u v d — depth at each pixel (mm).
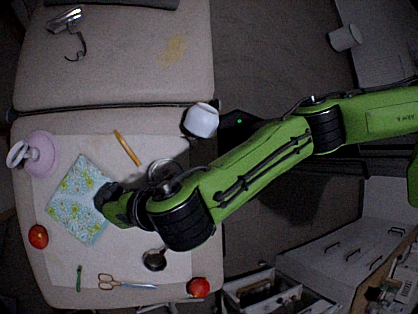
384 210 1852
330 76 1968
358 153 660
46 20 484
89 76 569
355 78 2102
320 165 869
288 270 1538
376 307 1088
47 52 503
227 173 276
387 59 1542
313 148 355
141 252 633
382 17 1503
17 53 653
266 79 1643
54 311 1019
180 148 680
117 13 586
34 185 505
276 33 1697
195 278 704
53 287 509
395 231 1403
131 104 659
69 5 511
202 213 253
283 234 1728
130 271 618
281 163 316
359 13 1779
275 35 1693
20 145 345
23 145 358
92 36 561
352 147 673
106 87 591
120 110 618
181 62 678
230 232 1538
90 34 558
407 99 250
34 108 511
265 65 1642
